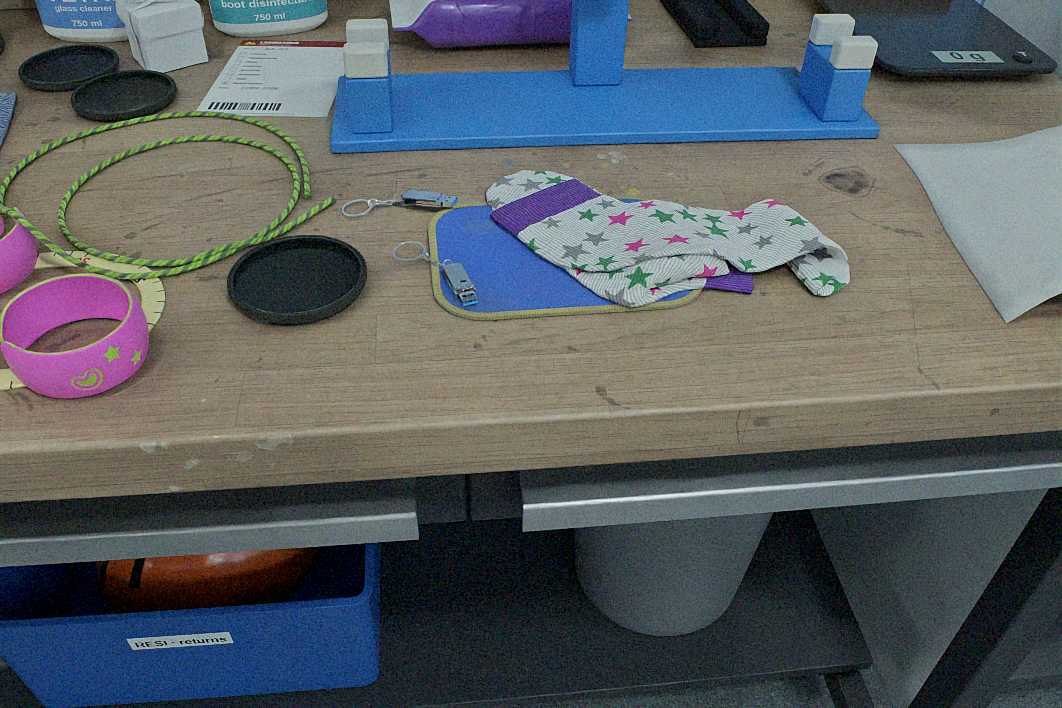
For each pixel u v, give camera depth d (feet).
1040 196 2.043
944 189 2.068
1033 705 4.221
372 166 2.083
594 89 2.351
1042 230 1.877
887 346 1.643
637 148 2.182
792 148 2.208
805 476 1.789
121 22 2.560
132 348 1.493
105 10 2.528
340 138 2.114
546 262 1.795
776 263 1.765
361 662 3.390
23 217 1.717
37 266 1.750
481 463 1.536
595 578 3.683
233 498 1.707
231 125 2.221
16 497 1.463
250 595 3.372
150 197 1.960
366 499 1.716
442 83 2.354
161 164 2.069
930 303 1.746
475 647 3.683
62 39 2.606
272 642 3.221
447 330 1.643
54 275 1.738
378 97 2.073
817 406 1.538
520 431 1.494
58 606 3.630
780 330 1.669
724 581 3.505
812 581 3.968
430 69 2.496
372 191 1.999
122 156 2.076
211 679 3.359
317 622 3.160
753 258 1.794
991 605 2.603
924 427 1.610
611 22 2.251
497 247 1.830
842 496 1.808
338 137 2.117
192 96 2.339
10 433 1.419
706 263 1.727
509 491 1.848
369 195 1.986
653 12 2.877
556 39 2.596
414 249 1.834
